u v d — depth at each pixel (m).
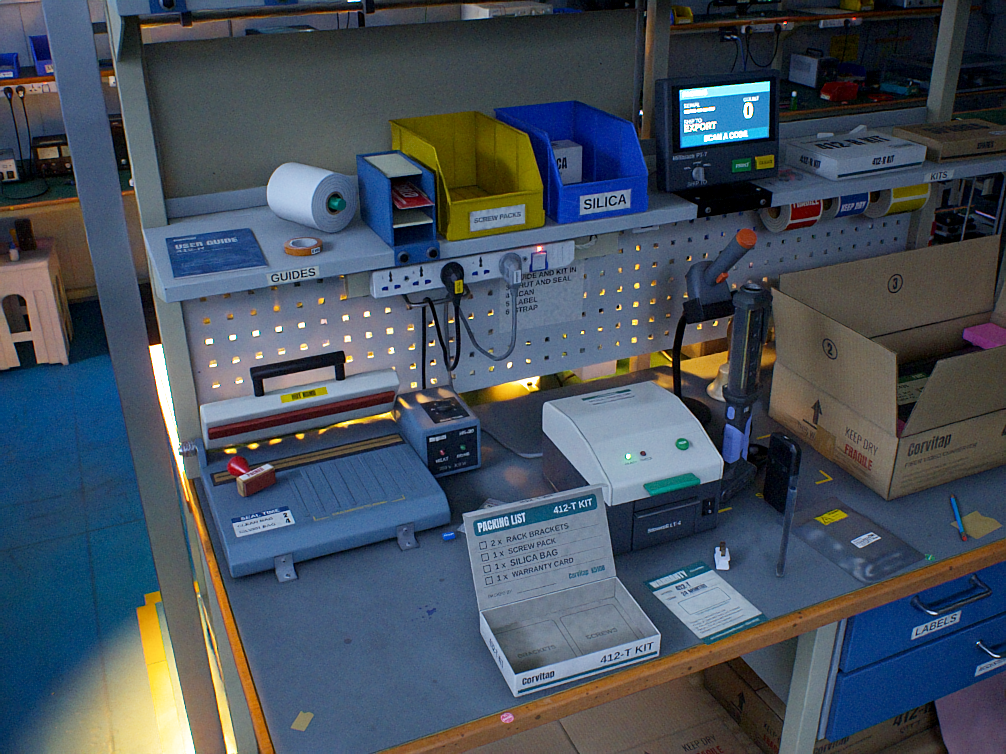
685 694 2.115
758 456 1.676
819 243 2.055
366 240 1.406
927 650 1.556
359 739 1.160
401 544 1.495
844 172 1.646
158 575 1.736
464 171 1.621
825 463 1.689
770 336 2.239
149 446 1.631
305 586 1.413
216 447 1.610
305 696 1.222
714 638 1.305
